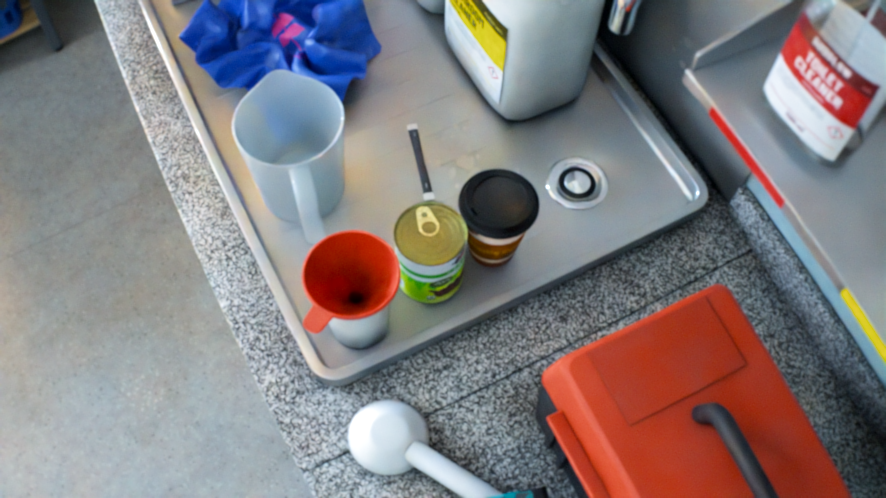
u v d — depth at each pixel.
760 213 1.034
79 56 2.313
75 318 1.976
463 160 1.120
